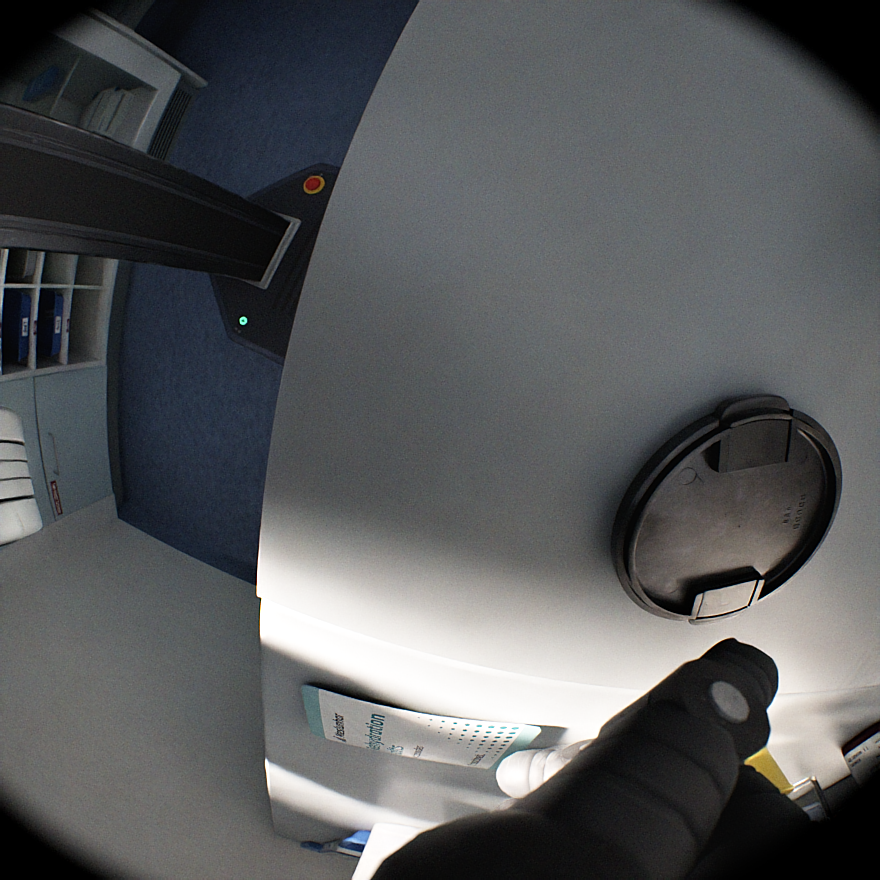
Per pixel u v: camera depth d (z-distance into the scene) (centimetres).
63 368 87.0
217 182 87.2
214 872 28.5
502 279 6.1
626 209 5.2
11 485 13.0
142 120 65.6
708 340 5.6
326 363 7.1
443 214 5.8
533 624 8.3
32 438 80.5
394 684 10.1
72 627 73.7
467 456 7.2
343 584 8.9
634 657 8.3
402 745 10.8
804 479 5.7
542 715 9.7
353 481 7.9
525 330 6.3
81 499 106.3
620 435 6.6
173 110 72.7
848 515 5.8
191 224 43.2
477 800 13.7
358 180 5.8
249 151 82.5
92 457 108.1
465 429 7.1
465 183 5.6
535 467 7.1
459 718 10.4
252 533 126.0
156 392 114.9
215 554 129.7
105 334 99.1
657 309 5.7
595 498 7.0
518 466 7.1
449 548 8.0
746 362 5.6
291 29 63.3
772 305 5.1
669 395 6.1
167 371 111.3
